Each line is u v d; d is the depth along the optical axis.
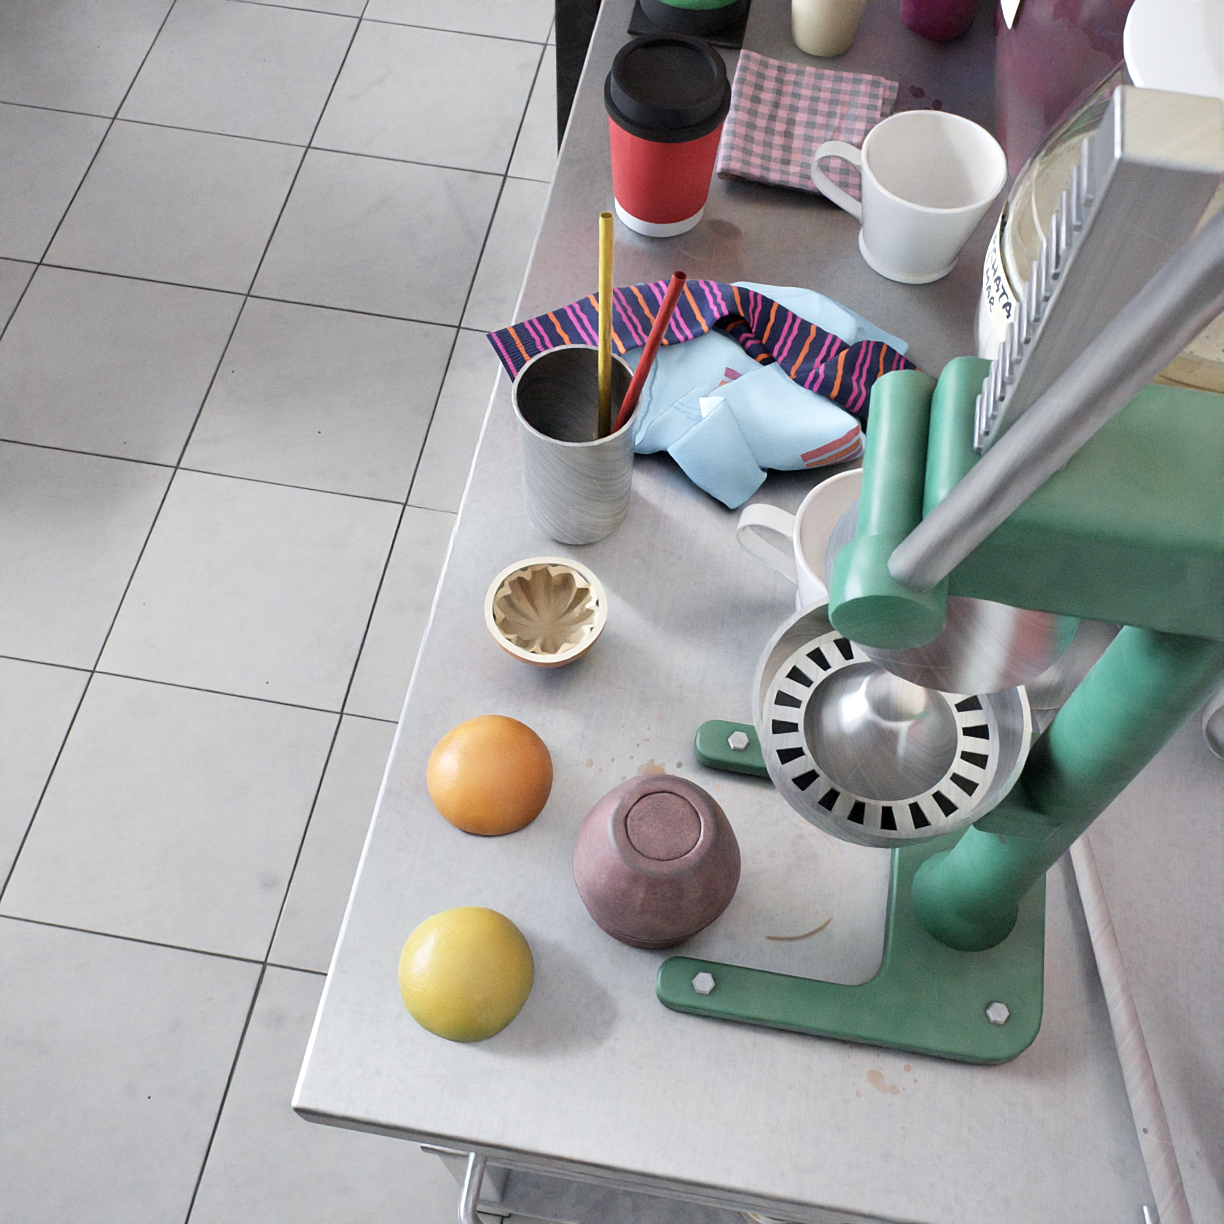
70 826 1.655
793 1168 0.698
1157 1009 0.743
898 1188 0.695
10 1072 1.515
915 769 0.562
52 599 1.805
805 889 0.770
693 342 0.932
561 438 0.883
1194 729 0.826
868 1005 0.724
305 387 1.988
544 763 0.782
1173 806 0.801
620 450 0.799
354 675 1.767
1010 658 0.441
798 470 0.910
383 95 2.290
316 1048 0.719
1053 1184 0.698
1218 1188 0.700
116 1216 1.448
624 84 0.907
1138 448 0.394
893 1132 0.708
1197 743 0.821
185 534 1.860
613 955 0.748
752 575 0.869
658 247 1.003
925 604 0.383
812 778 0.603
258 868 1.637
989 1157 0.704
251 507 1.885
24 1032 1.536
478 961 0.710
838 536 0.469
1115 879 0.778
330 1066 0.715
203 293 2.069
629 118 0.915
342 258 2.111
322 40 2.352
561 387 0.838
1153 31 0.672
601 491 0.824
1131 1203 0.695
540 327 0.957
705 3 1.078
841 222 1.021
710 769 0.803
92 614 1.796
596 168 1.040
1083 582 0.405
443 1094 0.710
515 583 0.830
